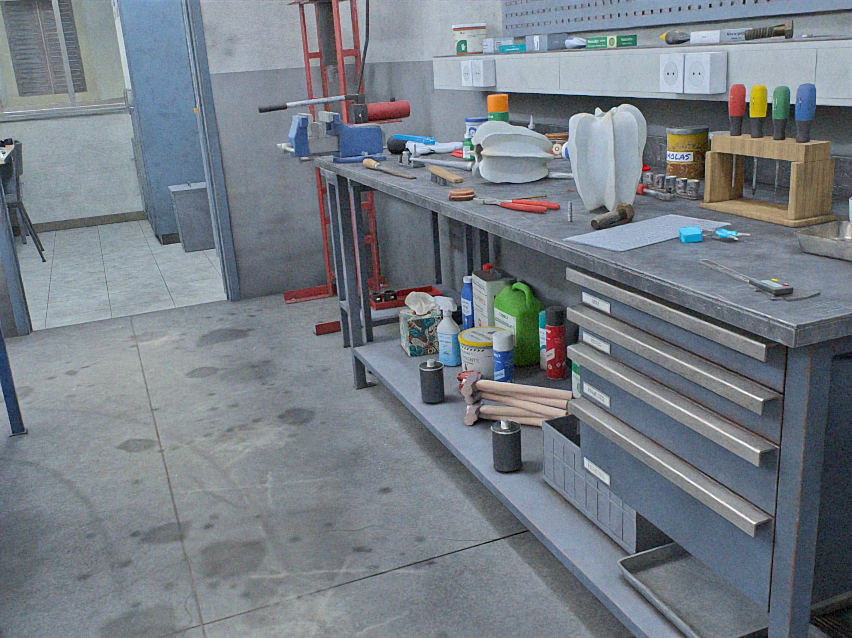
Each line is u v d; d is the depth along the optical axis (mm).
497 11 3054
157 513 2478
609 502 1867
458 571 2109
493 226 1760
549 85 2460
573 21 2574
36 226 7014
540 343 2880
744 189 1903
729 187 1728
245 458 2785
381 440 2849
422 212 4112
